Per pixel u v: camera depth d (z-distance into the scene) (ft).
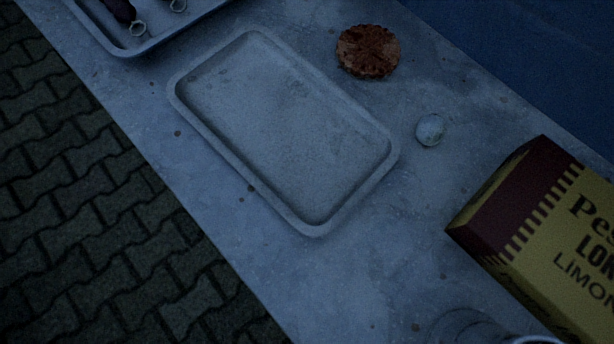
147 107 1.464
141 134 1.414
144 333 3.758
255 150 1.402
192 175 1.356
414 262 1.264
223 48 1.519
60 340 3.707
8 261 3.988
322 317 1.179
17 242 4.070
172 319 3.819
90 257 4.040
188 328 3.798
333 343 1.150
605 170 1.443
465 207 1.297
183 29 1.593
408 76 1.586
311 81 1.512
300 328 1.163
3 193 4.282
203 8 1.563
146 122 1.436
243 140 1.417
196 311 3.861
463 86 1.578
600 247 1.113
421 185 1.382
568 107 2.343
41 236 4.104
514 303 1.225
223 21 1.664
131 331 3.765
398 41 1.573
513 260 1.084
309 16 1.700
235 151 1.376
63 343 3.698
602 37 1.952
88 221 4.192
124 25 1.618
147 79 1.518
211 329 3.800
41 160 4.465
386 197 1.356
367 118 1.408
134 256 4.058
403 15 1.730
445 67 1.616
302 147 1.416
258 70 1.554
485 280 1.250
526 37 2.239
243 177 1.362
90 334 3.736
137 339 3.734
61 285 3.910
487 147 1.462
